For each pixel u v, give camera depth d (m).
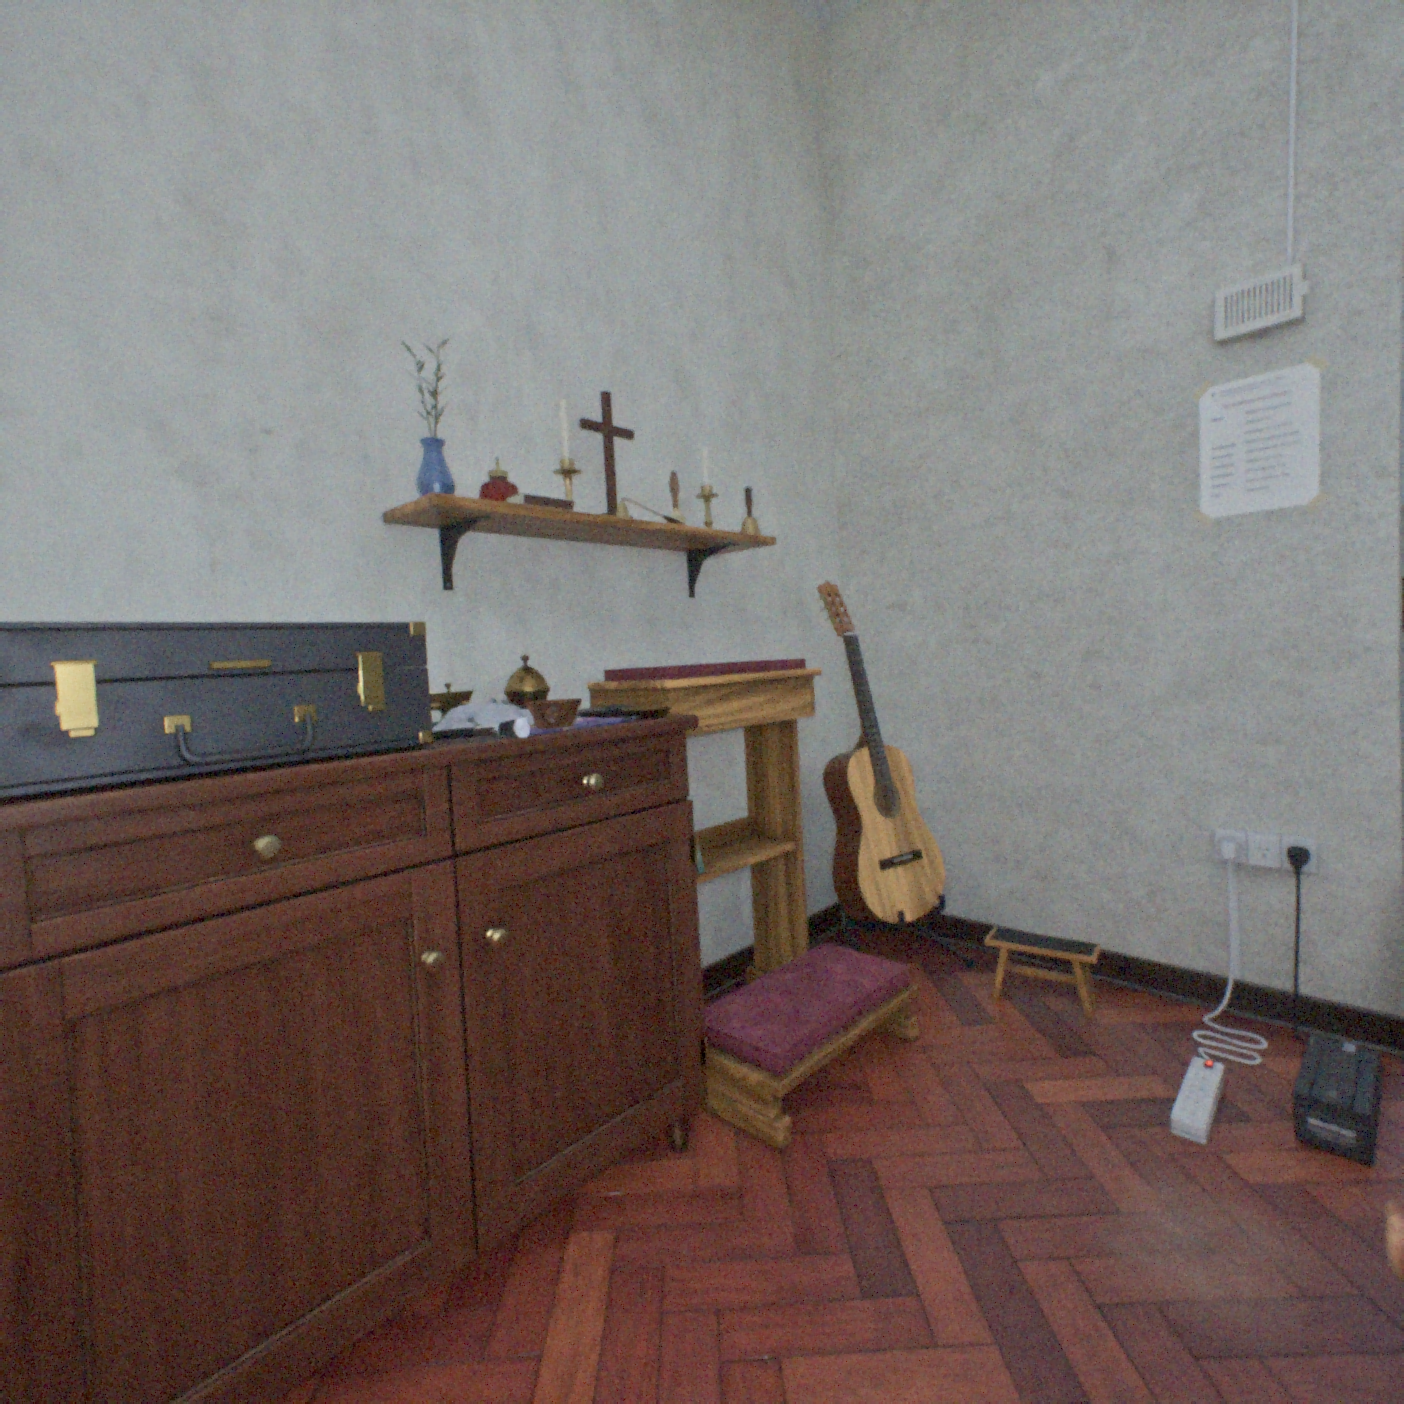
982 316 2.105
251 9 1.260
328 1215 0.921
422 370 1.455
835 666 2.459
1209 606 1.787
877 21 2.266
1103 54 1.871
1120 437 1.890
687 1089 1.344
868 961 1.771
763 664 1.747
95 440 1.106
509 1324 1.059
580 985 1.187
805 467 2.344
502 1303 1.093
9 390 1.044
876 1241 1.166
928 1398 0.930
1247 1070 1.573
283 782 0.864
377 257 1.397
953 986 1.996
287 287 1.288
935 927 2.319
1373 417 1.578
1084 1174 1.290
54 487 1.074
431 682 1.462
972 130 2.094
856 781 2.062
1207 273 1.752
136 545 1.138
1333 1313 1.029
